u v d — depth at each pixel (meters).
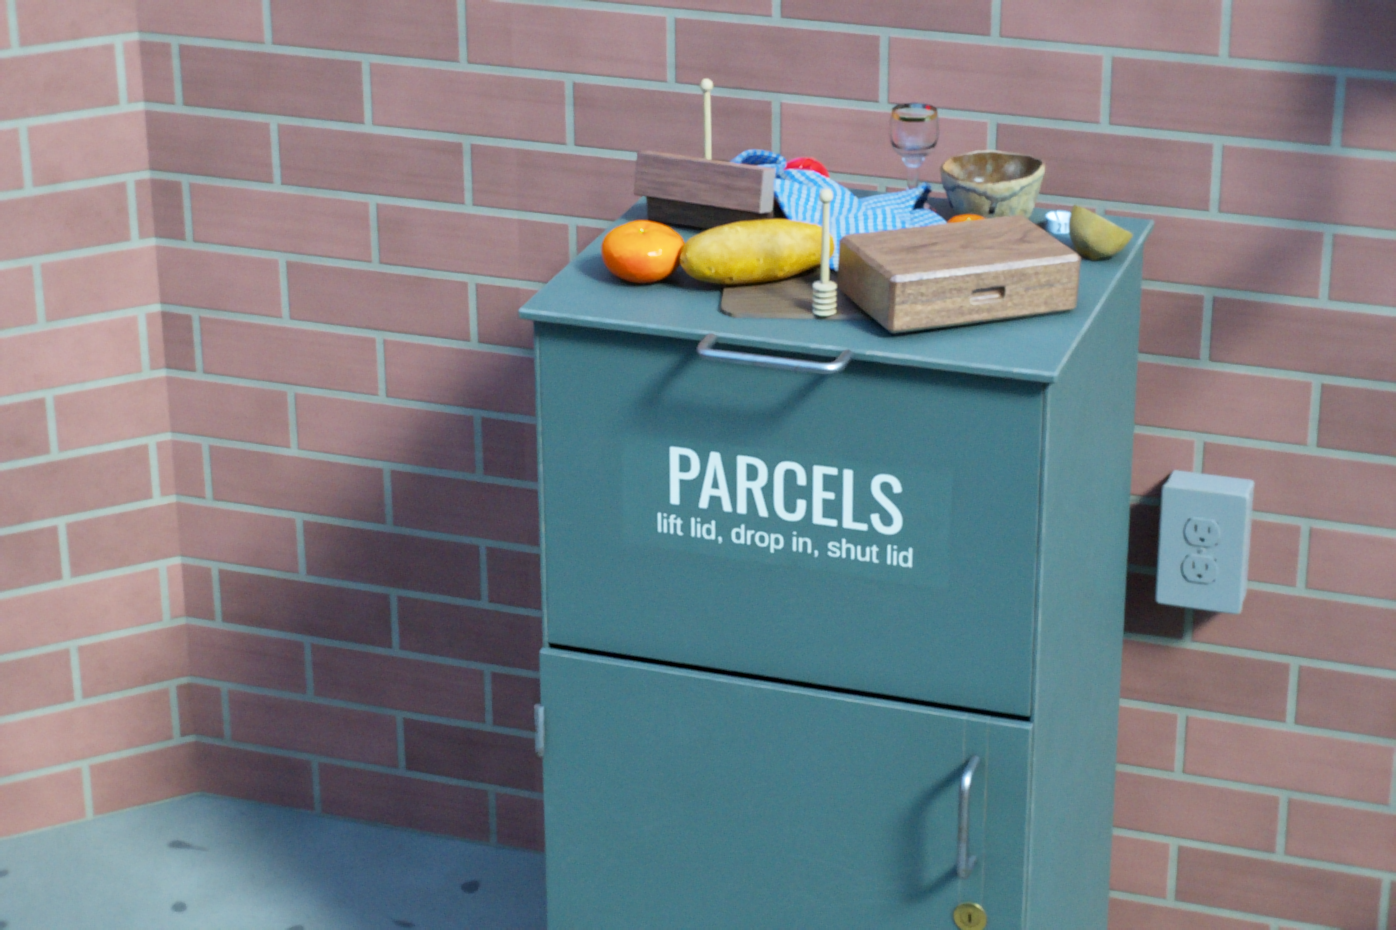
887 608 2.746
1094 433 2.827
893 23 2.994
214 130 3.286
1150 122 2.949
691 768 2.863
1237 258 2.972
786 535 2.750
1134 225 2.919
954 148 3.023
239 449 3.432
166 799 3.620
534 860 3.500
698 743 2.850
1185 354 3.027
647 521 2.791
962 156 2.924
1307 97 2.890
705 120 2.984
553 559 2.839
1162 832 3.239
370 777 3.546
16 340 3.335
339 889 3.448
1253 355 3.005
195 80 3.270
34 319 3.336
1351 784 3.146
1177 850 3.241
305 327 3.343
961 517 2.688
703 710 2.835
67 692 3.514
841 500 2.719
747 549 2.768
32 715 3.505
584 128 3.144
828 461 2.708
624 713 2.864
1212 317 3.003
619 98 3.119
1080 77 2.954
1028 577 2.689
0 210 3.275
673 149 3.121
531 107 3.155
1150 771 3.216
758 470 2.734
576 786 2.913
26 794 3.538
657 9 3.069
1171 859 3.247
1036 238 2.729
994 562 2.694
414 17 3.159
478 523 3.367
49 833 3.561
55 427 3.391
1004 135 3.001
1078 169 2.990
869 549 2.728
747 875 2.889
